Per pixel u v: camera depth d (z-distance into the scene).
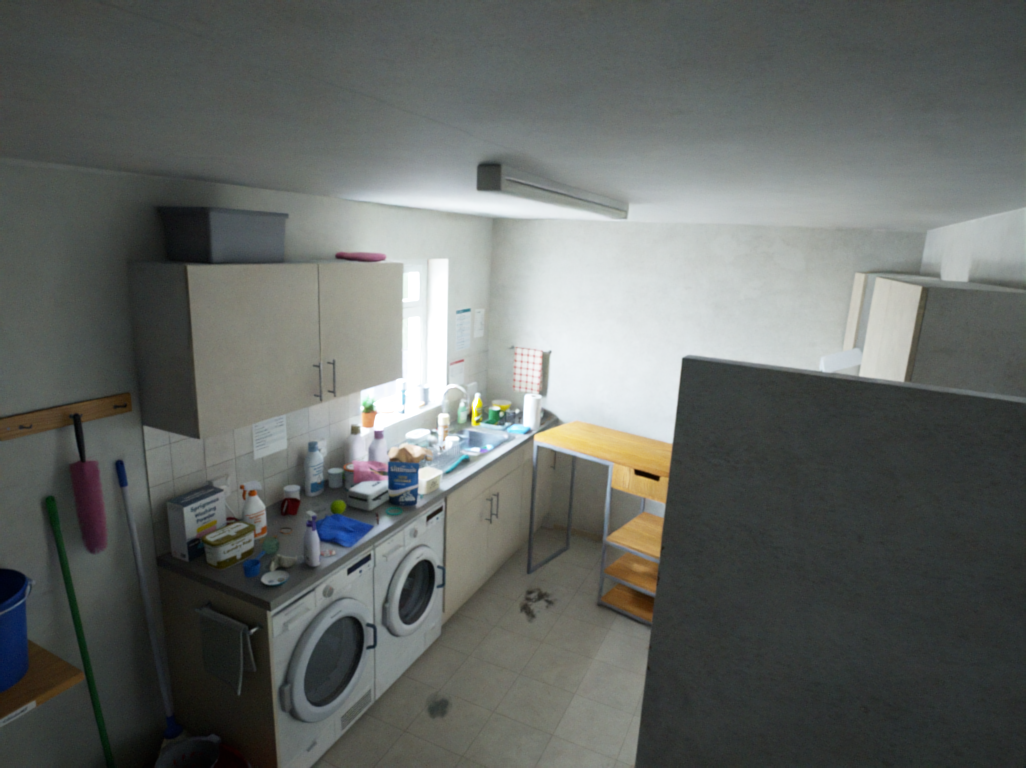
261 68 0.724
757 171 1.416
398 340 3.076
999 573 0.791
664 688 1.081
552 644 3.356
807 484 0.897
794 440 0.896
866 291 3.001
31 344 1.851
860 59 0.592
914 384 0.827
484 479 3.571
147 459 2.254
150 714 2.411
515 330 4.575
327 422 3.141
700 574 1.009
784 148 1.101
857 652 0.901
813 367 3.731
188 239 2.101
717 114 0.863
